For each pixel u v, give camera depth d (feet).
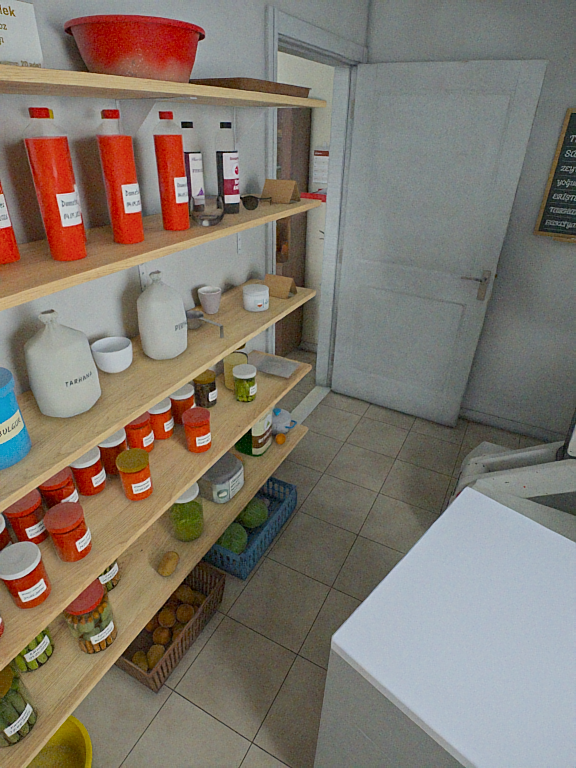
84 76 2.367
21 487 2.709
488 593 3.008
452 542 3.382
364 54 7.648
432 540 3.397
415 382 9.750
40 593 3.196
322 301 10.132
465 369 9.007
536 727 2.310
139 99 3.574
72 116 3.400
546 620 2.838
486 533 3.461
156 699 5.043
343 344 10.221
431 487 8.151
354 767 3.222
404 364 9.672
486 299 8.207
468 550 3.319
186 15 4.100
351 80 7.861
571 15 6.319
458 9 6.913
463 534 3.450
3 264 2.838
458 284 8.346
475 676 2.540
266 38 5.213
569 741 2.251
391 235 8.590
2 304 2.310
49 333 3.092
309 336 12.722
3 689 3.170
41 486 3.740
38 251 3.126
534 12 6.500
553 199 7.444
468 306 8.430
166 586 4.685
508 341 8.888
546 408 9.117
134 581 4.726
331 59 7.068
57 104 3.269
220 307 5.394
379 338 9.703
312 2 5.901
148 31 2.805
